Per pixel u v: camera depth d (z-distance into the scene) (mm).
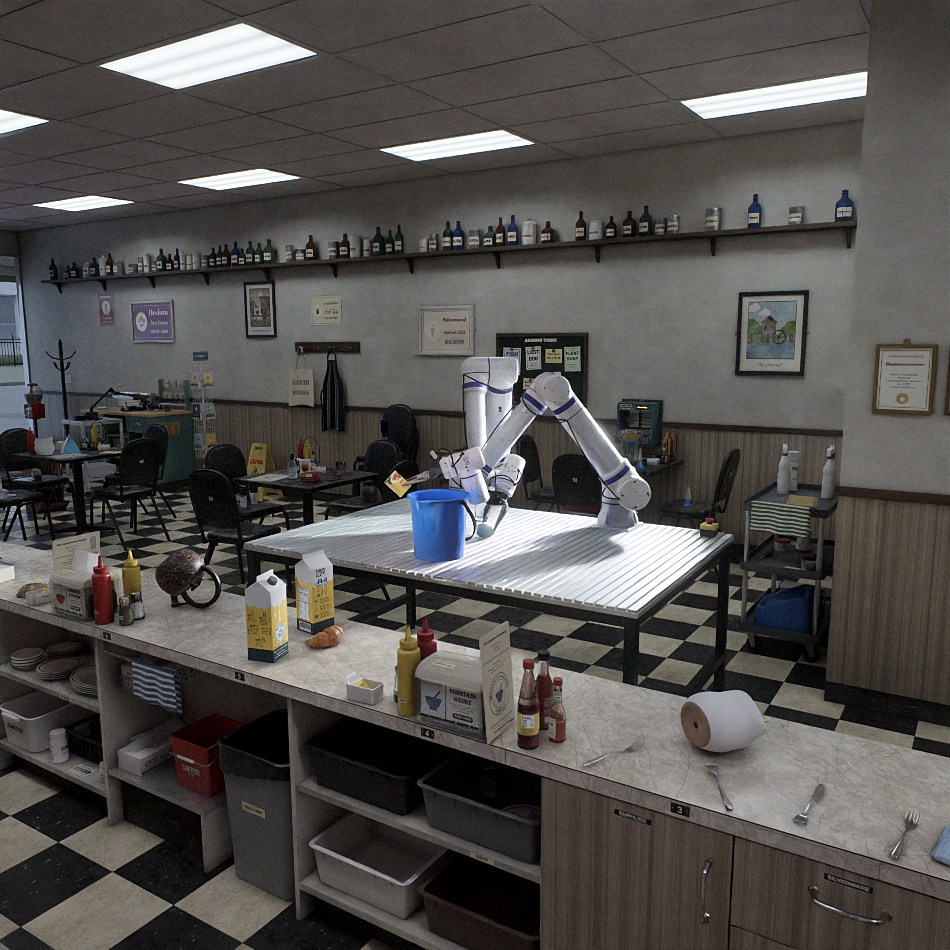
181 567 2925
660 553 3593
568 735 2026
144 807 2931
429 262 7810
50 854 2811
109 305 10474
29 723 3208
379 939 2397
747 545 4497
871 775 1833
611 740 1999
